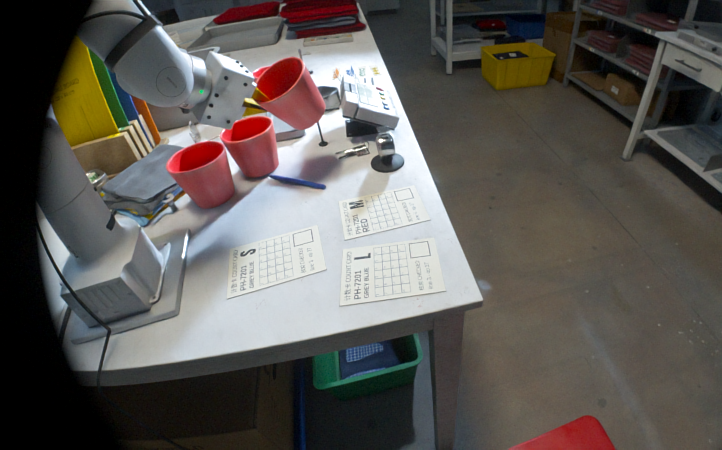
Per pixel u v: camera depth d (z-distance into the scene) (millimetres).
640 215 1883
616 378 1212
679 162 2281
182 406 776
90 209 382
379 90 859
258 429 764
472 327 1405
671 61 1757
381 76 1118
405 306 457
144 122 761
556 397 1177
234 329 433
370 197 634
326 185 669
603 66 3243
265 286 485
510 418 1132
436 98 3162
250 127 709
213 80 476
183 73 392
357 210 607
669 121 2455
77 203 362
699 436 1017
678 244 1705
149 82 363
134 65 342
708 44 1516
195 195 593
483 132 2648
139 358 396
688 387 1156
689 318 1377
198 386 818
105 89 655
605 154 2370
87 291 380
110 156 688
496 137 2583
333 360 1291
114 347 405
